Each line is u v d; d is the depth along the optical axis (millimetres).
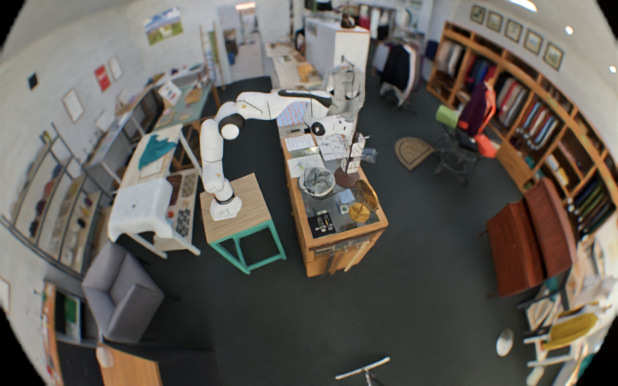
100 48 1578
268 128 3183
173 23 2814
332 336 1363
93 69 1560
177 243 1667
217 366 1075
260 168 2614
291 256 1868
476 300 1373
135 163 1469
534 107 1773
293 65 2812
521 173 2230
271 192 2366
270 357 1220
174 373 584
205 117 3509
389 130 3183
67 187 1207
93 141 1836
